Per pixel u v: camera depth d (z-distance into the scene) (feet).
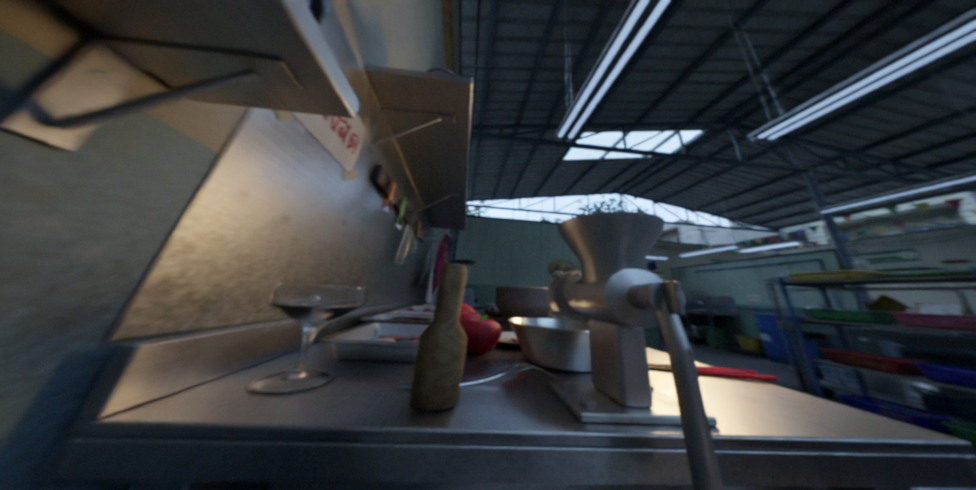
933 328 4.911
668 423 0.705
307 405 0.691
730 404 0.888
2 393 0.484
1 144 0.449
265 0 0.449
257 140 0.948
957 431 4.510
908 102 12.217
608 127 14.131
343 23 1.394
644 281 0.823
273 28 0.498
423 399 0.710
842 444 0.682
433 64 3.652
